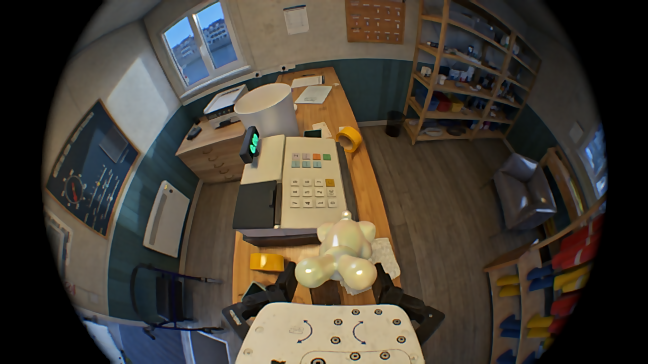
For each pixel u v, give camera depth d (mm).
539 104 764
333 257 170
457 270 1046
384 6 904
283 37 1185
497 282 734
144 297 556
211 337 821
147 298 584
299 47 1299
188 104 1546
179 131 1510
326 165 555
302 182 501
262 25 1037
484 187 1467
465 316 742
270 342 52
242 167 1687
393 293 101
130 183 779
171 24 651
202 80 1386
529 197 783
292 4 902
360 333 60
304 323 69
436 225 1347
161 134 1205
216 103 1373
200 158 1476
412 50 1301
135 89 707
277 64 1425
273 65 1427
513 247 932
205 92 1476
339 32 1189
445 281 1021
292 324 68
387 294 101
